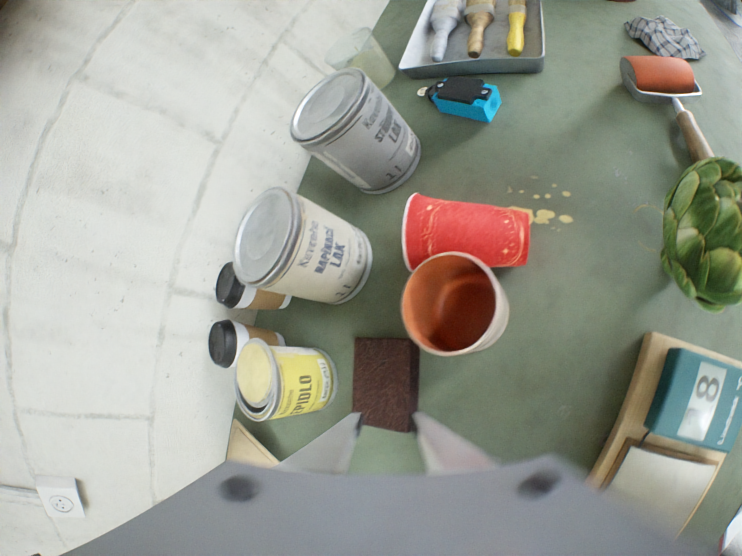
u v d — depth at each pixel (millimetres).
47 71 111
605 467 149
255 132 389
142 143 263
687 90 120
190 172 331
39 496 136
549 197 244
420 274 238
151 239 312
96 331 267
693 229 85
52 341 211
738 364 84
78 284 238
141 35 192
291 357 309
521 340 240
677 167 156
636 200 188
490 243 223
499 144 284
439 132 333
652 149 175
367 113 252
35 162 150
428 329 265
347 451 99
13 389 150
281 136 427
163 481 366
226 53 300
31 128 128
